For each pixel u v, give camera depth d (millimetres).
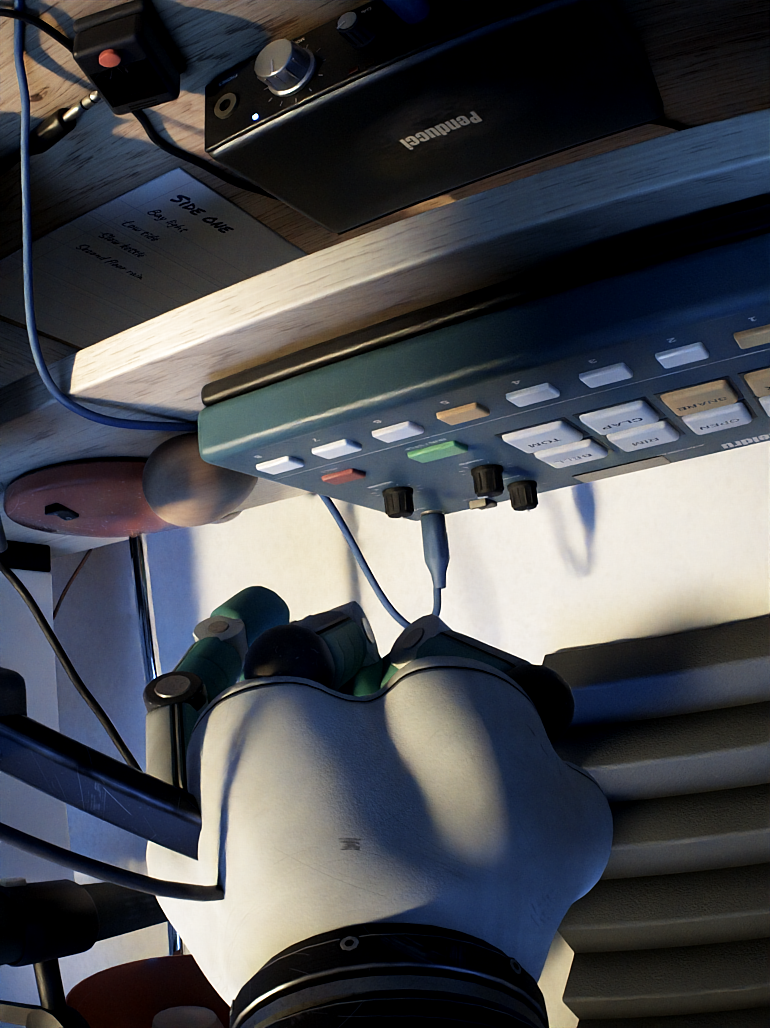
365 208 470
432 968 143
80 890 371
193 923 187
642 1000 508
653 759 533
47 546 706
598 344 321
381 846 164
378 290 357
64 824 654
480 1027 133
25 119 392
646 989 509
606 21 338
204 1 364
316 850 163
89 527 562
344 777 172
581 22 335
